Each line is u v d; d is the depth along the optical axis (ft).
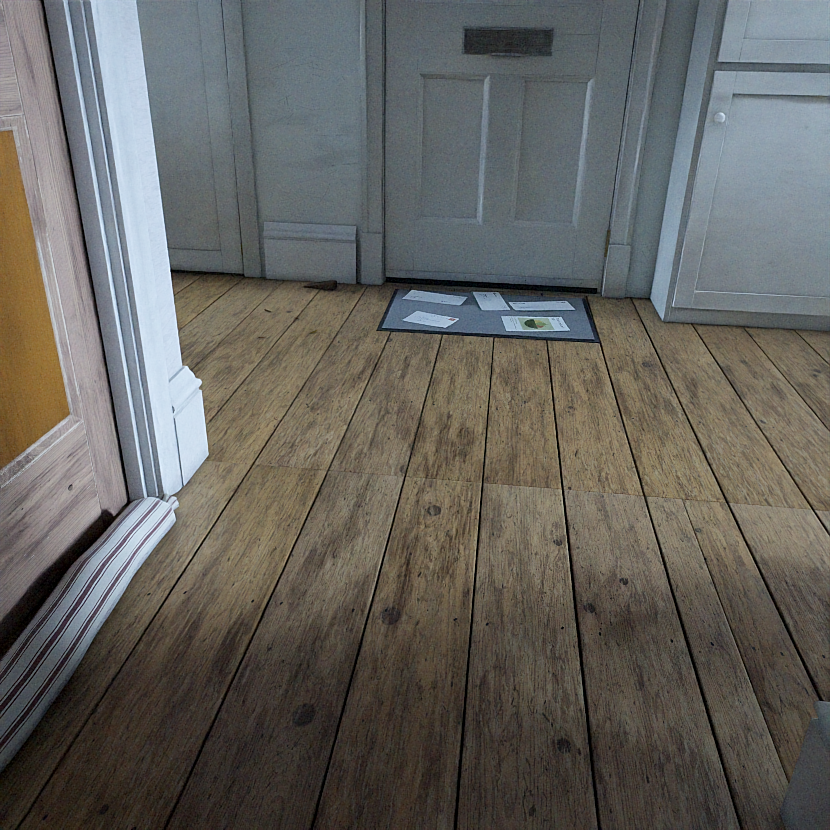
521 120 8.610
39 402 3.875
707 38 7.408
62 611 3.589
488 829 2.880
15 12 3.435
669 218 8.505
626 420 6.142
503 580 4.238
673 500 5.047
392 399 6.413
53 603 3.641
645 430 5.985
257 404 6.264
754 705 3.463
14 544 3.699
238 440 5.681
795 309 8.163
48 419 3.964
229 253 9.688
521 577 4.266
